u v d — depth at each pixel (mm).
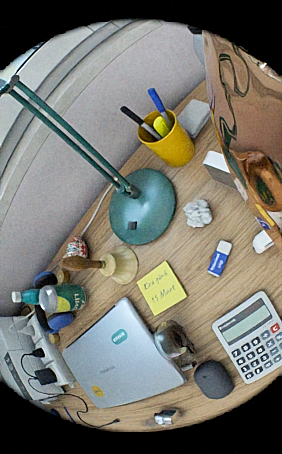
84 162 420
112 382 347
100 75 283
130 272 387
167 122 324
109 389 347
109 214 440
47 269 585
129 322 356
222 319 270
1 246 434
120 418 328
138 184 401
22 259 517
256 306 244
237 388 221
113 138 414
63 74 301
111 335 374
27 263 542
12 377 428
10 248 460
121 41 237
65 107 300
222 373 235
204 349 284
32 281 619
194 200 351
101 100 328
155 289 354
